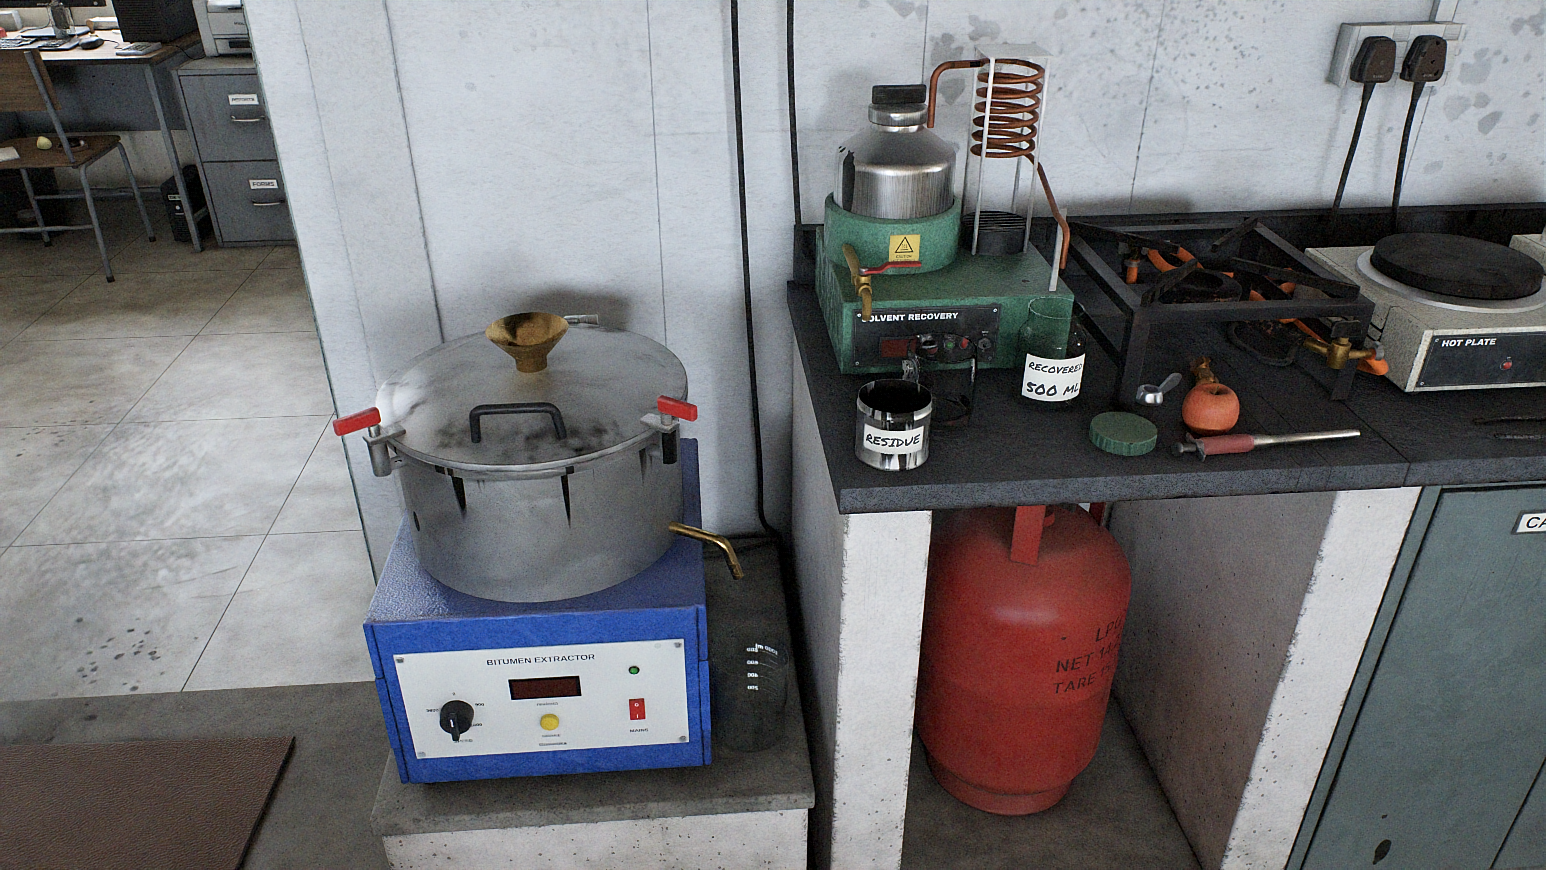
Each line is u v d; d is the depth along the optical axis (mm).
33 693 2151
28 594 2422
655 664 1382
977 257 1502
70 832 1844
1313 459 1255
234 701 2129
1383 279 1446
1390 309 1392
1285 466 1242
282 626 2324
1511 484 1313
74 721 2084
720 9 1534
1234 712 1581
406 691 1372
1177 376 1375
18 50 3621
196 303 3846
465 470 1243
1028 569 1565
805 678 1827
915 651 1374
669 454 1311
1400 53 1593
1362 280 1469
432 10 1505
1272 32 1610
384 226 1645
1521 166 1748
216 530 2635
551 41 1538
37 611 2371
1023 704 1626
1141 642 1904
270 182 4219
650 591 1369
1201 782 1696
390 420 1320
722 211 1683
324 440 3008
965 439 1298
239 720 2085
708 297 1753
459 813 1441
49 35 4191
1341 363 1291
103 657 2241
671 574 1399
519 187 1639
